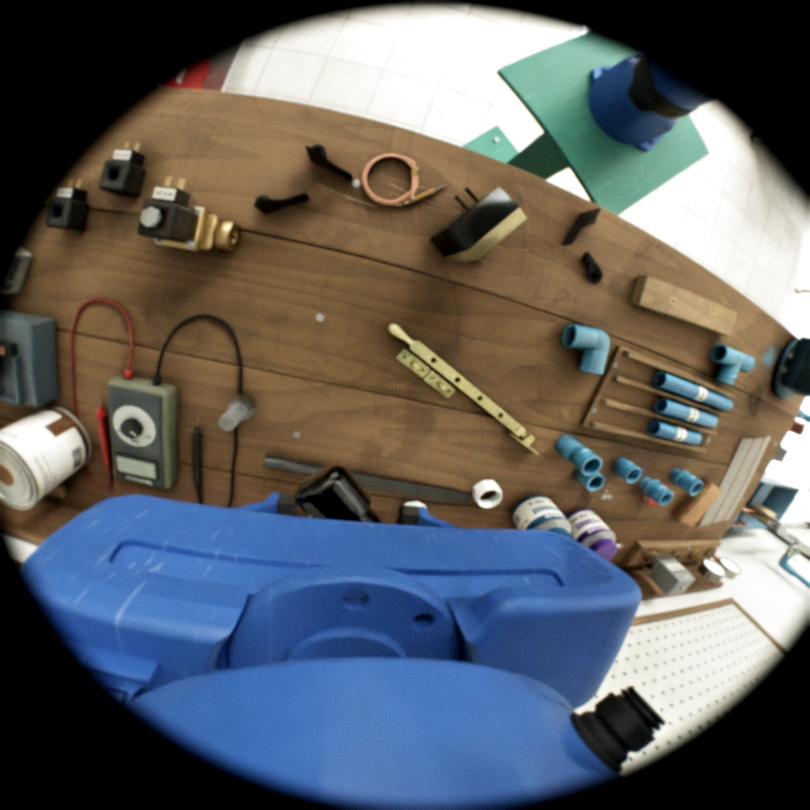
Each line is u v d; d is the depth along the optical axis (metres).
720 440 0.579
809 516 1.378
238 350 0.372
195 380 0.379
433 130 1.002
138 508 0.103
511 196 0.356
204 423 0.402
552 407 0.477
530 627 0.075
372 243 0.355
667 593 0.553
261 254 0.339
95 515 0.088
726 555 0.869
